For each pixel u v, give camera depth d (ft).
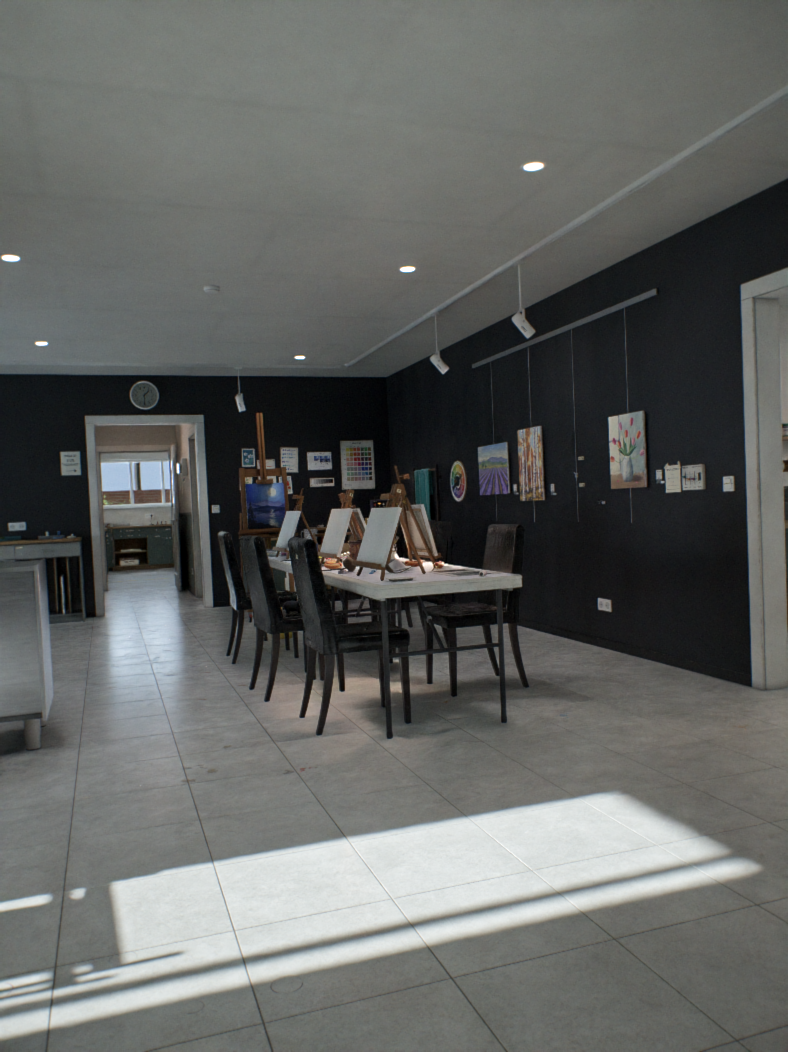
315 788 11.209
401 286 20.562
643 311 18.443
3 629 13.309
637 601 19.214
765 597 15.507
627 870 8.364
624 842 9.040
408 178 13.753
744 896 7.728
